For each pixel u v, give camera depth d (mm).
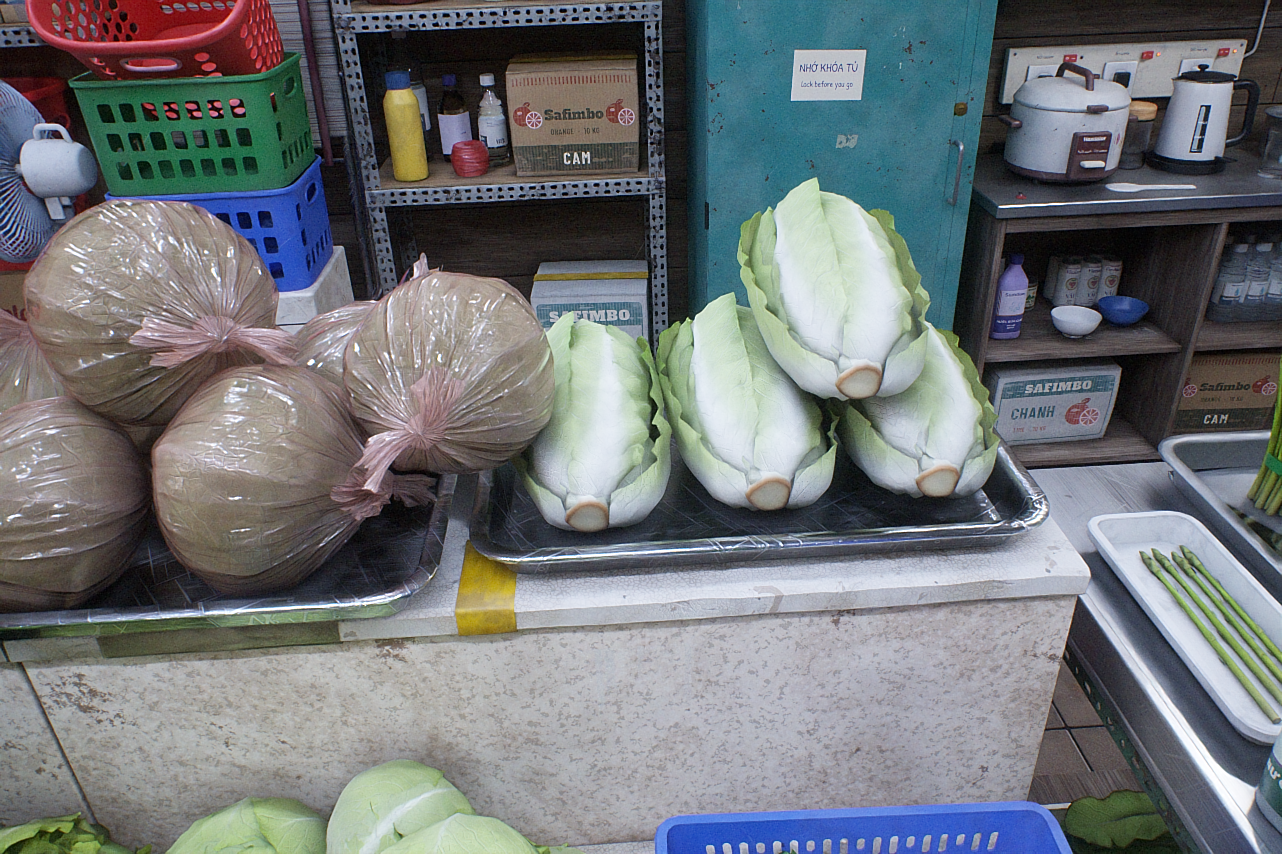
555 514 854
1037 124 2230
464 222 2583
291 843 835
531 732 898
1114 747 1827
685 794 953
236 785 909
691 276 2585
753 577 836
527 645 845
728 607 825
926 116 2055
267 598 770
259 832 837
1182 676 928
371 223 2259
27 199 1960
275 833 837
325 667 843
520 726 893
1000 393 2515
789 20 1944
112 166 1856
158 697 849
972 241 2369
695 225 2399
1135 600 1026
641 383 930
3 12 2000
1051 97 2197
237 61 1793
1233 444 1215
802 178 2106
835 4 1934
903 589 828
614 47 2387
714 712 899
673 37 2384
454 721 885
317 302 2023
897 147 2085
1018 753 952
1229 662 927
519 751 909
